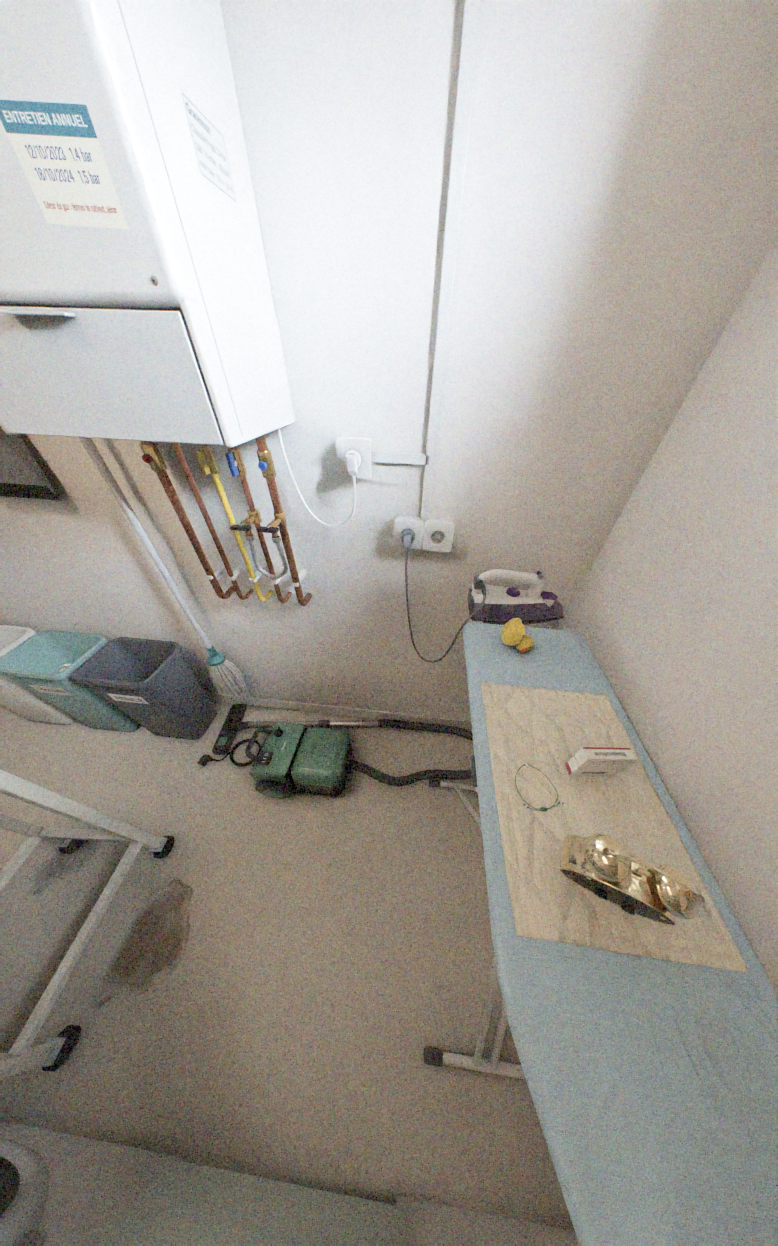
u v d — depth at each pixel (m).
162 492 0.820
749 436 0.454
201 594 1.072
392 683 1.325
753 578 0.431
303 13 0.368
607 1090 0.287
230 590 1.003
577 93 0.385
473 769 0.566
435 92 0.394
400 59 0.382
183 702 1.283
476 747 0.545
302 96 0.406
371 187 0.449
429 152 0.424
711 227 0.442
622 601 0.699
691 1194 0.251
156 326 0.370
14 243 0.334
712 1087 0.290
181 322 0.365
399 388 0.610
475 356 0.565
